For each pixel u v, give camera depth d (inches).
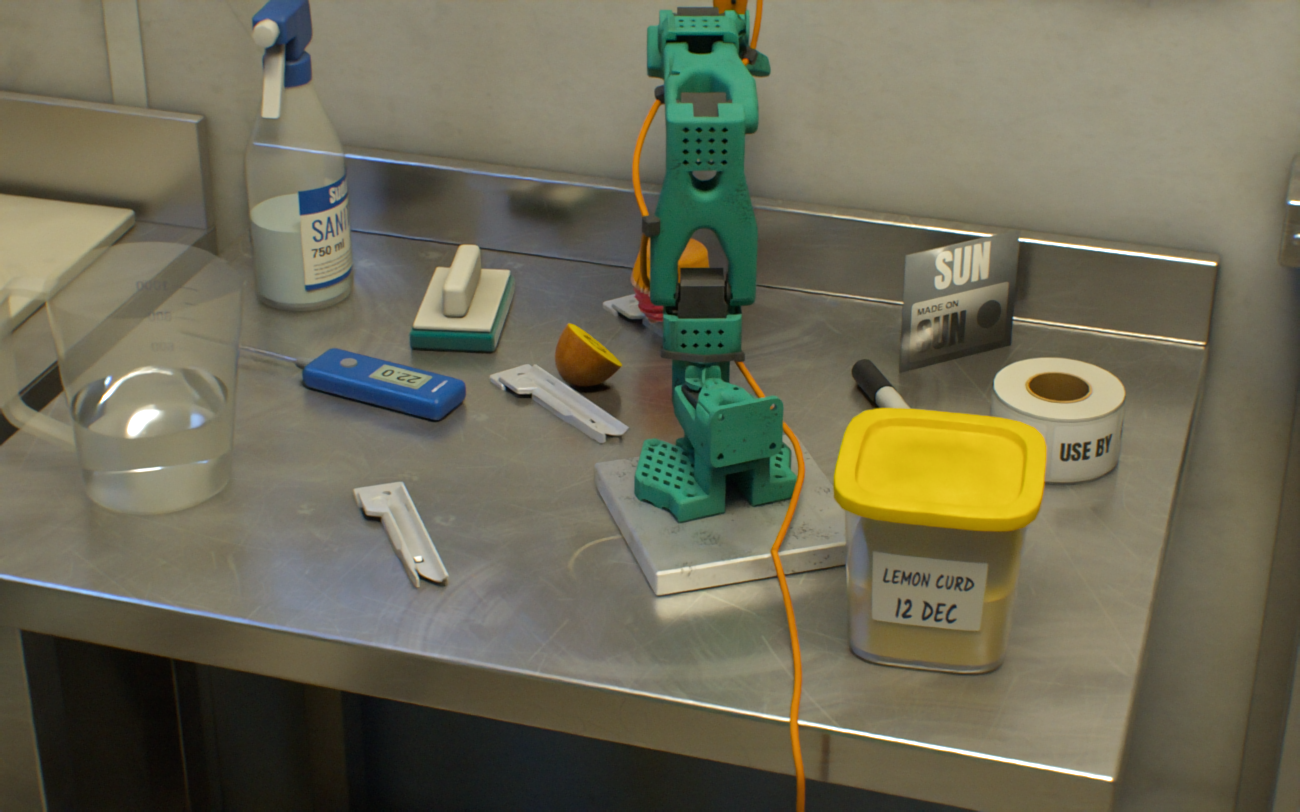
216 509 60.65
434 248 75.23
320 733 83.85
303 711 87.72
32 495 61.22
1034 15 67.14
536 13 71.76
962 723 52.55
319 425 64.69
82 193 79.10
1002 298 68.38
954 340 68.19
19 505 60.76
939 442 55.10
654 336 69.71
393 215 75.57
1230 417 71.06
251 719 88.69
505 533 59.68
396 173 74.82
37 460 62.86
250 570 58.04
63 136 78.27
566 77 72.45
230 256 74.58
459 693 55.06
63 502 60.91
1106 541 59.52
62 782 63.71
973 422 55.42
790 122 70.91
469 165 74.26
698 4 70.05
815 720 52.62
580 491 61.59
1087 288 69.57
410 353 68.62
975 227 70.20
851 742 52.34
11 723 61.91
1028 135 68.85
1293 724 71.01
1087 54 67.21
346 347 68.94
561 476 62.28
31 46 77.76
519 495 61.38
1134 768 77.89
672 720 53.55
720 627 55.93
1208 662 75.20
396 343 69.19
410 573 57.55
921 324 67.31
